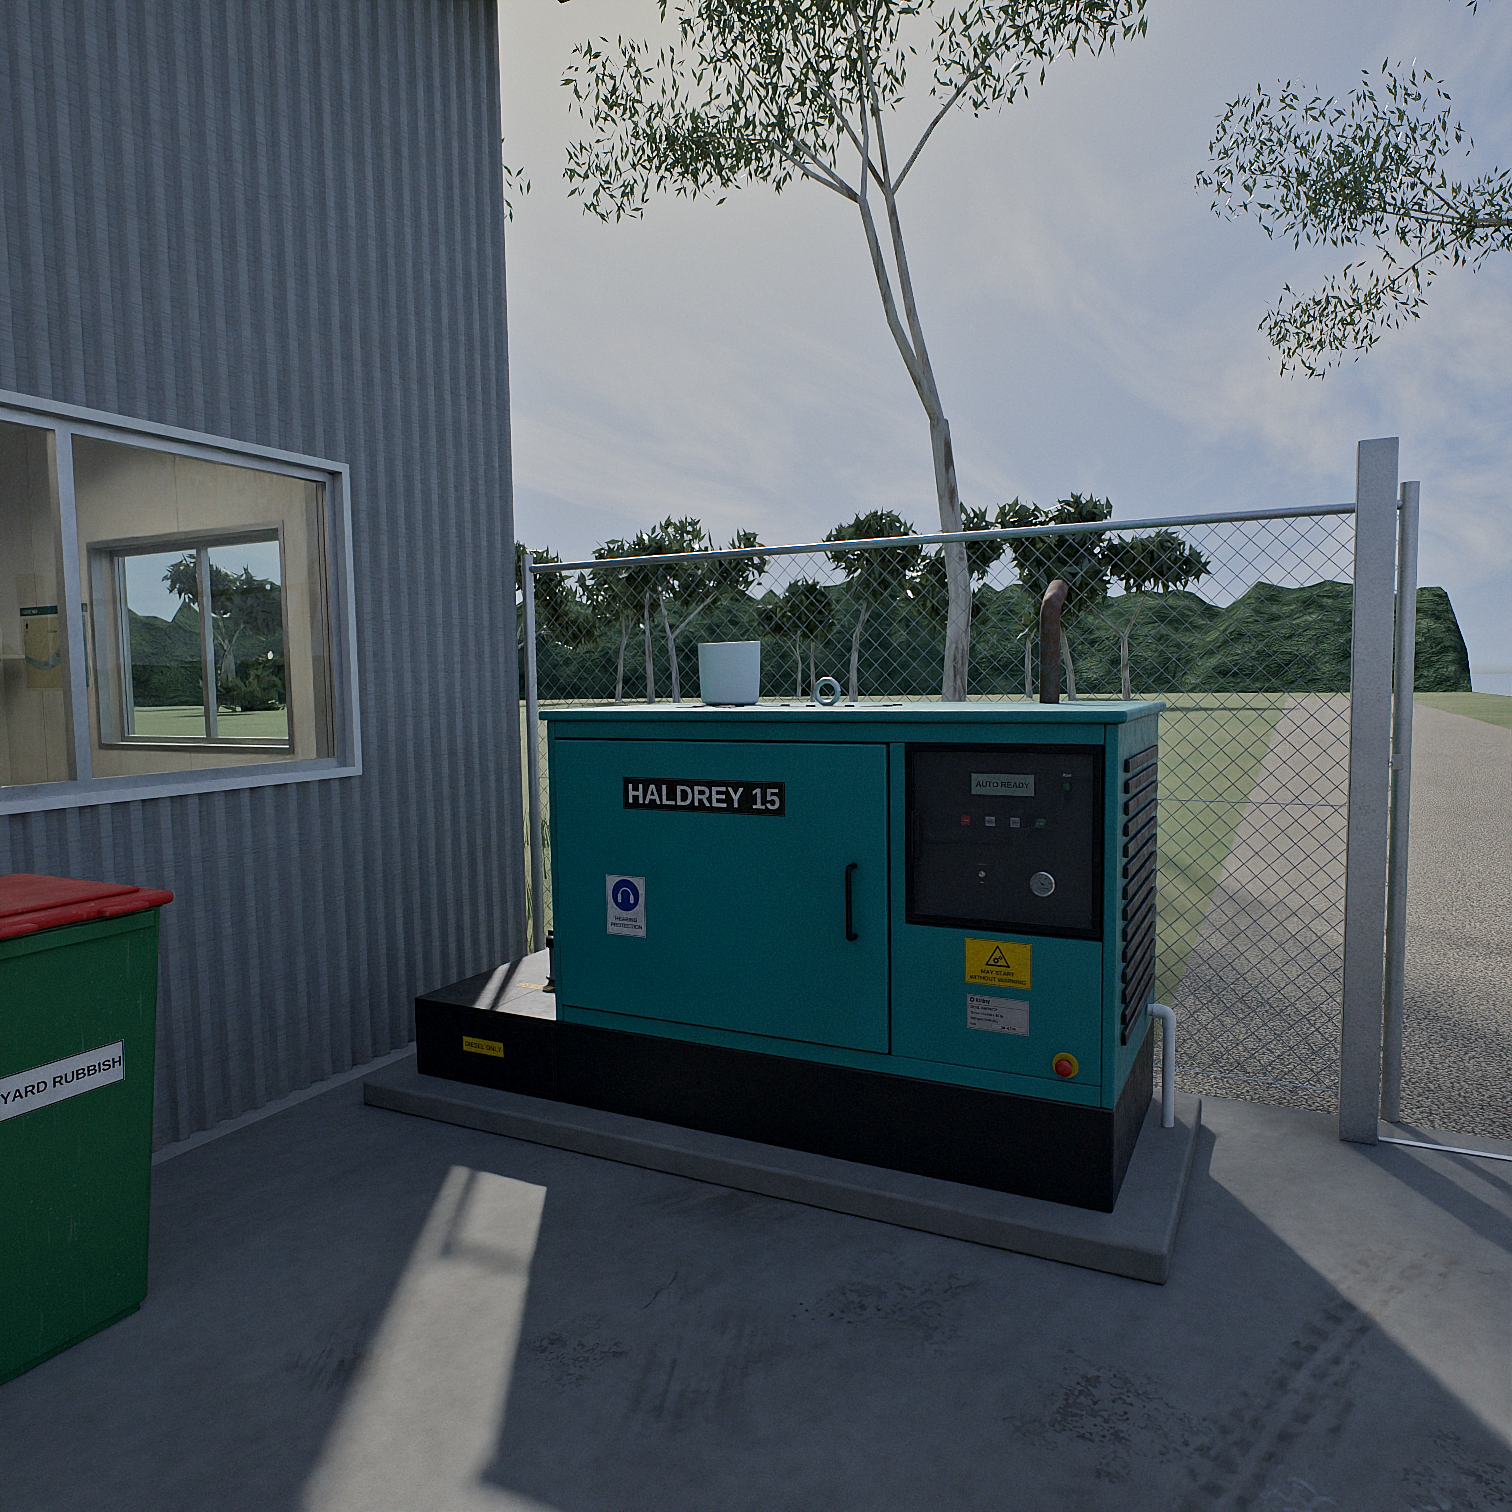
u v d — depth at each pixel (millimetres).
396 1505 1734
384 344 3799
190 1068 3189
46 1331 2106
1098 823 2417
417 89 3883
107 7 2893
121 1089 2206
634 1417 1935
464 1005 3333
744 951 2850
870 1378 2033
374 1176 2901
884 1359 2089
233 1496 1758
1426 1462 1792
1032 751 2472
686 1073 2977
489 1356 2117
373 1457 1843
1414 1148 2971
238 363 3271
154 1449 1869
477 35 4163
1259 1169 2862
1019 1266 2411
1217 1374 2027
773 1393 1994
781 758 2757
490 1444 1871
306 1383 2042
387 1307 2288
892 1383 2017
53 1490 1775
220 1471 1814
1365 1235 2518
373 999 3822
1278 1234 2529
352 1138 3146
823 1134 2798
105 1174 2190
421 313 3942
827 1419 1922
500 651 4356
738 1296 2311
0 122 2667
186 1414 1958
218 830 3230
